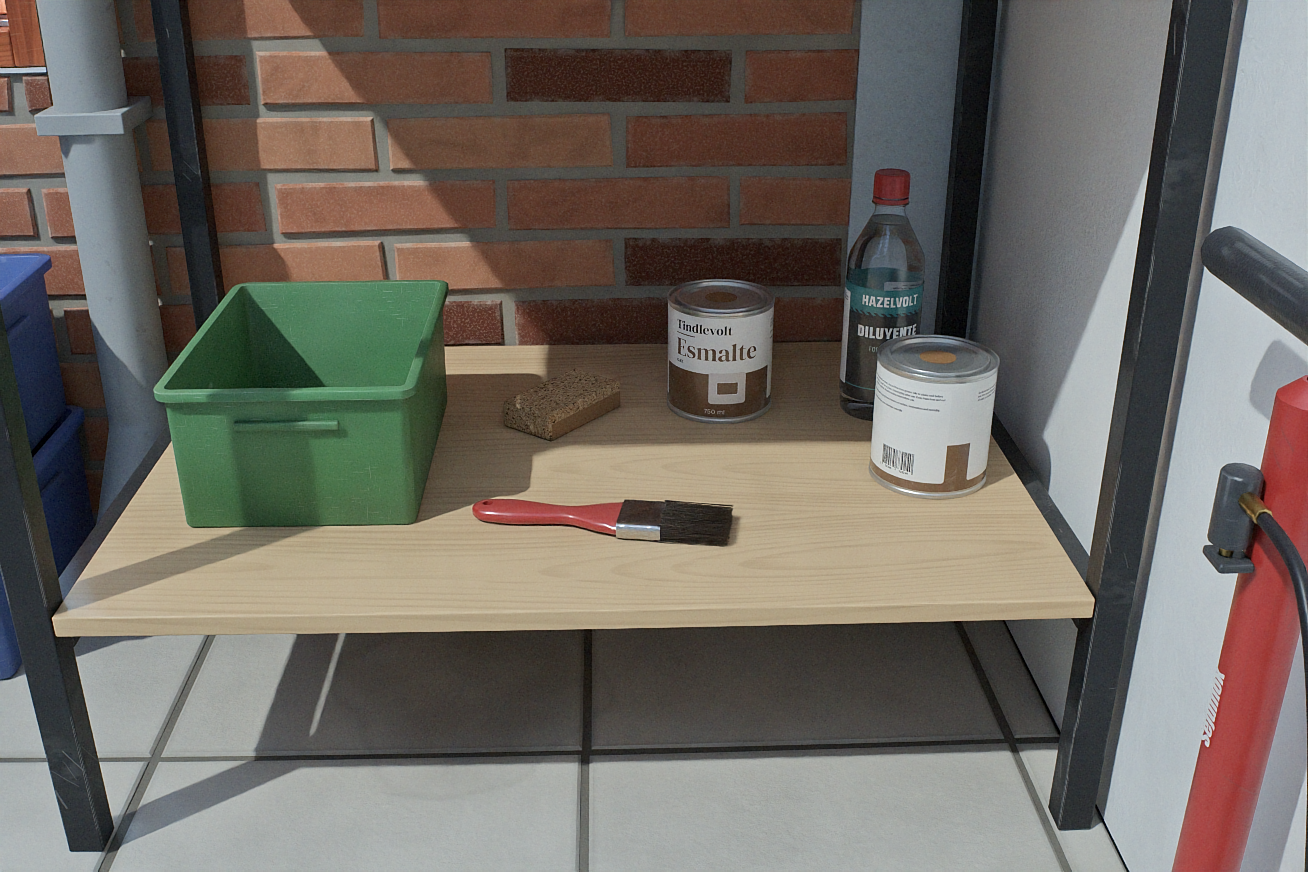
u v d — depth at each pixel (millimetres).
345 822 1143
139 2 1374
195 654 1374
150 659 1364
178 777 1195
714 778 1198
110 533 1128
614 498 1189
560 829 1137
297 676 1339
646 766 1214
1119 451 986
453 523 1146
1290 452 667
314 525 1139
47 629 1010
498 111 1439
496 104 1436
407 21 1391
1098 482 1152
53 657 1021
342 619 1016
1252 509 665
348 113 1433
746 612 1027
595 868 1094
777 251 1512
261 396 1078
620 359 1495
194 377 1167
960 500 1186
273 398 1079
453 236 1495
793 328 1551
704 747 1244
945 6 1404
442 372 1337
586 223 1489
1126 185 1077
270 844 1117
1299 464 666
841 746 1245
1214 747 749
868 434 1314
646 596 1039
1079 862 1098
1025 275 1346
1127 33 1066
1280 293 676
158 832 1128
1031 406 1334
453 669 1352
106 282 1401
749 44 1420
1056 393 1258
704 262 1513
